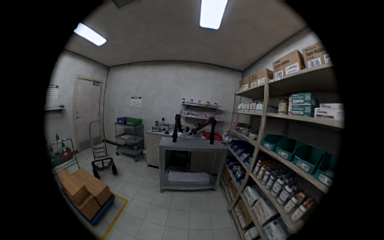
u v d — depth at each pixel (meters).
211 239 0.564
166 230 0.648
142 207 0.902
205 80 2.227
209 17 0.691
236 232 0.619
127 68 2.152
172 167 2.143
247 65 1.783
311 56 0.203
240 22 0.690
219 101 2.297
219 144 1.538
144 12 0.577
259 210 0.523
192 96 2.284
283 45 0.682
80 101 1.321
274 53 0.925
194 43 1.385
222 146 1.454
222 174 1.760
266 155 1.054
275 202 0.395
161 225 0.705
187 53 1.774
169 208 1.018
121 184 1.173
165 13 0.667
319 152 0.298
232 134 2.368
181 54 1.832
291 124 0.758
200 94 2.277
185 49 1.615
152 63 2.152
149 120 2.368
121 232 0.390
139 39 1.165
